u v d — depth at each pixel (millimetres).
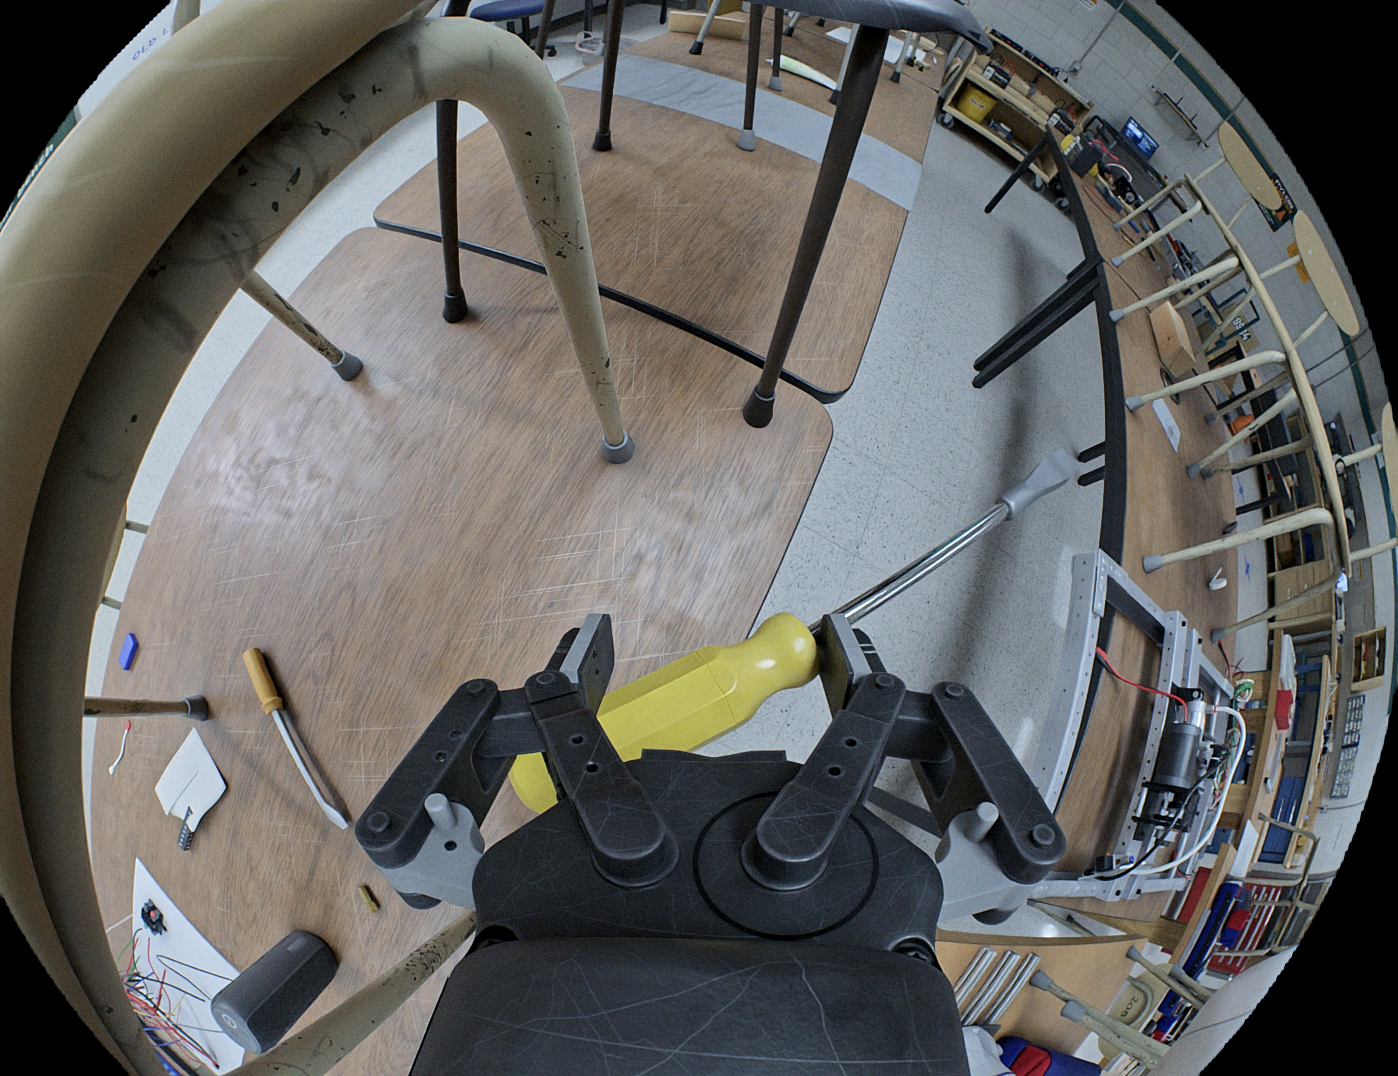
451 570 409
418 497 417
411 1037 293
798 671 144
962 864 63
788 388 482
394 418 429
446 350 449
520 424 442
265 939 292
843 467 1296
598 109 570
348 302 450
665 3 1756
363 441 421
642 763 92
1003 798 68
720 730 139
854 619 157
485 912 58
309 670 373
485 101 71
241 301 1199
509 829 370
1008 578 1303
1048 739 422
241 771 337
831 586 1224
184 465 386
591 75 601
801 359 492
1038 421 1463
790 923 55
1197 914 430
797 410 477
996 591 1288
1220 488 637
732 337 487
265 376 420
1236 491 1833
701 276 501
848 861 65
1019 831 60
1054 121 1394
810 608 1207
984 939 400
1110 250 761
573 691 114
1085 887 354
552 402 449
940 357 1441
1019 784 70
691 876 66
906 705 107
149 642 340
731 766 90
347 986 298
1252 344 1523
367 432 423
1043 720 1228
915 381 1398
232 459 398
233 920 287
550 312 470
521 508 427
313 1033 82
